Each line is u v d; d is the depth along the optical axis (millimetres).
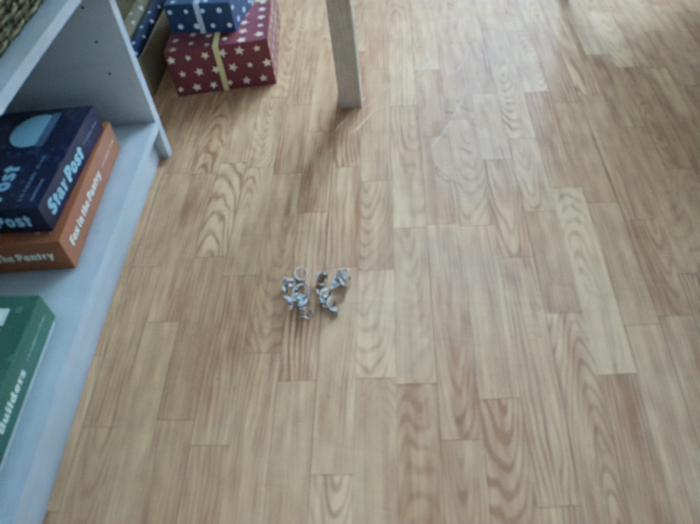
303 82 1308
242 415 807
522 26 1395
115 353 888
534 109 1183
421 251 968
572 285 900
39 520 718
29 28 770
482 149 1116
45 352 791
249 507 723
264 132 1204
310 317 895
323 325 892
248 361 862
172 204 1090
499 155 1101
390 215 1025
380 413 793
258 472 752
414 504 711
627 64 1265
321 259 975
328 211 1044
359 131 1179
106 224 943
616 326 846
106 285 942
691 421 742
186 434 794
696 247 925
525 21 1409
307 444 773
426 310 894
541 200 1019
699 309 850
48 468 748
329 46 1398
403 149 1133
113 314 936
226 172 1134
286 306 920
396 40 1392
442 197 1043
